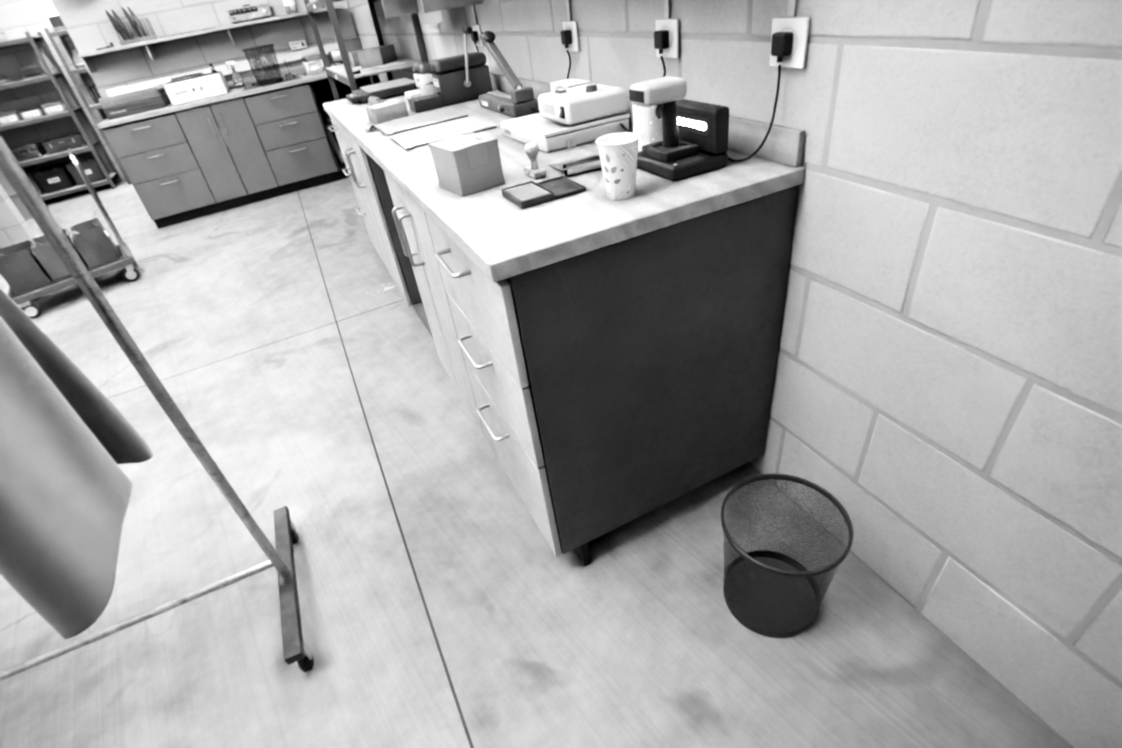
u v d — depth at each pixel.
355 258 3.401
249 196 4.847
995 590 0.998
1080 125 0.655
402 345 2.461
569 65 1.708
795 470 1.436
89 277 0.902
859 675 1.113
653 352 1.145
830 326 1.156
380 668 1.269
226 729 1.193
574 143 1.397
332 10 2.877
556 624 1.303
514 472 1.467
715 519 1.486
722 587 1.321
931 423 1.007
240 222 4.427
